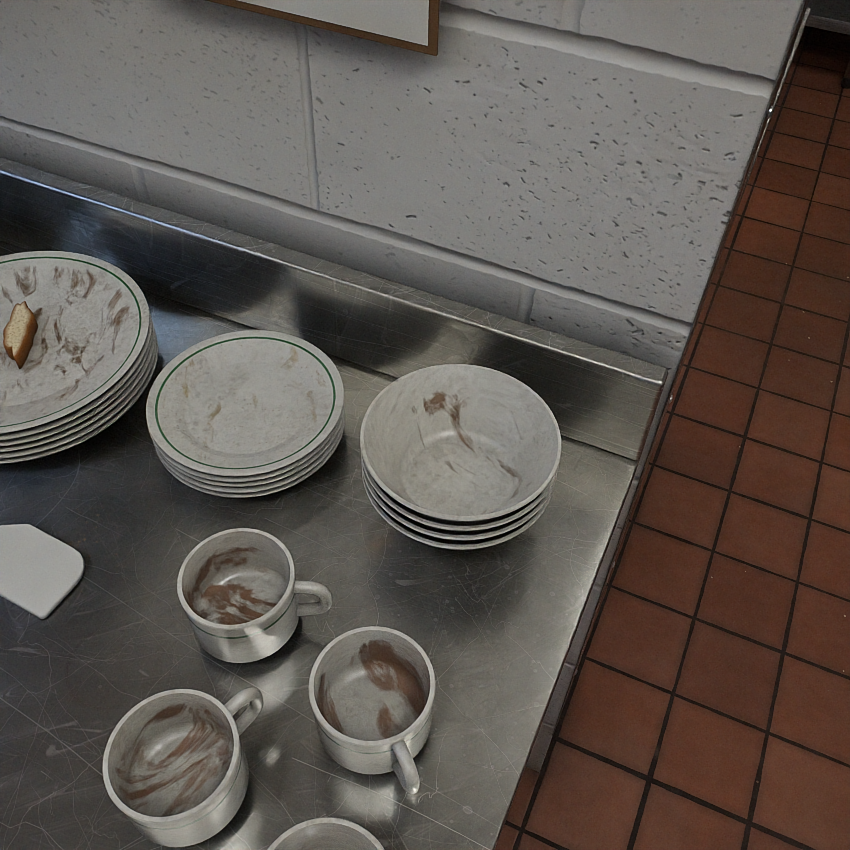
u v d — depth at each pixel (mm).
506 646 655
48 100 816
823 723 1507
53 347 784
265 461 707
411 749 569
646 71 564
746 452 1893
